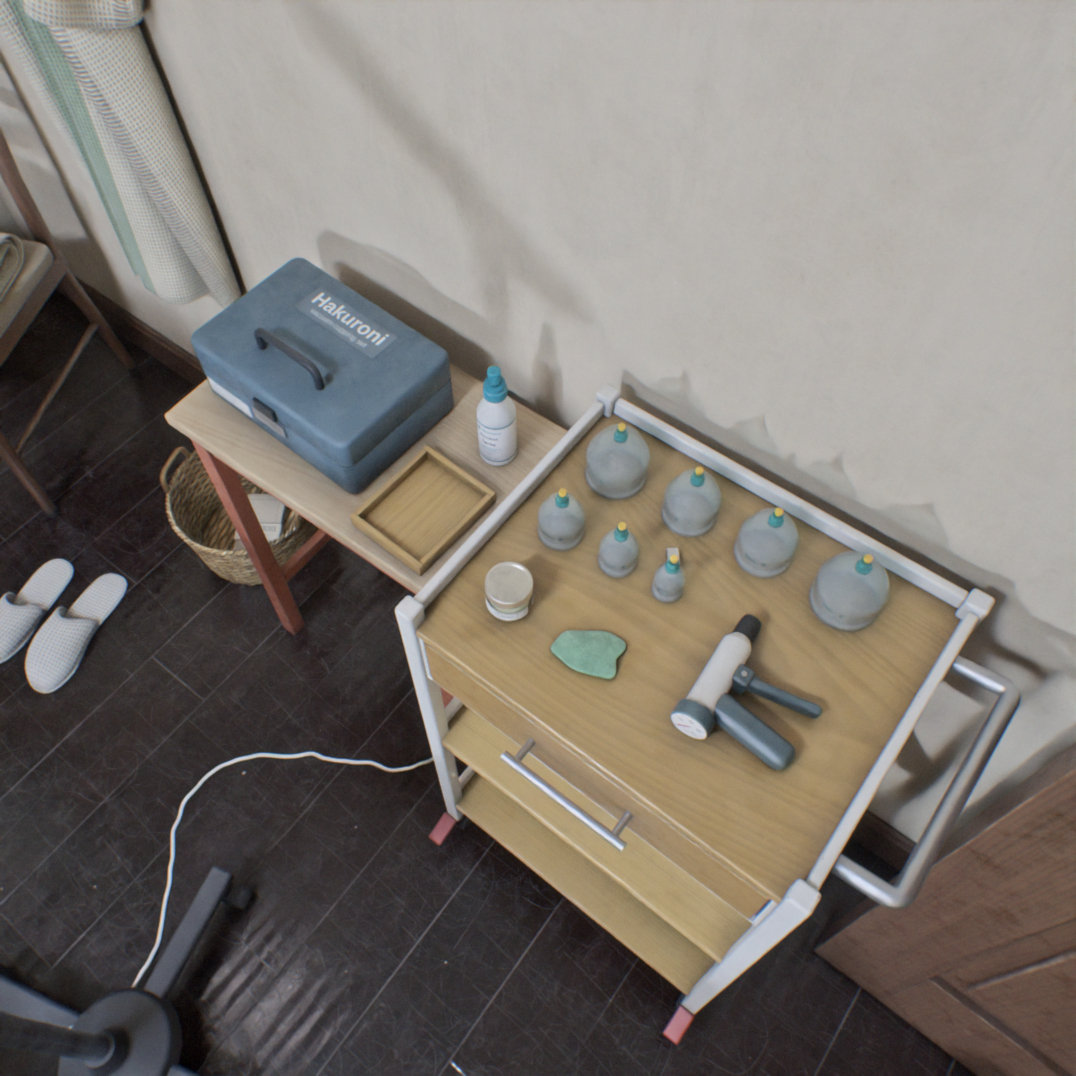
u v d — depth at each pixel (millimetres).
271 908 1674
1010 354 853
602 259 1101
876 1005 1576
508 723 1070
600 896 1517
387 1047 1559
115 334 2394
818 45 772
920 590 1065
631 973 1607
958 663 1019
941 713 1298
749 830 933
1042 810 909
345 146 1269
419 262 1345
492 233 1196
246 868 1710
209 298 1913
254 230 1594
